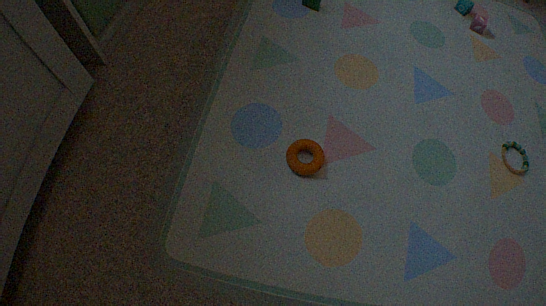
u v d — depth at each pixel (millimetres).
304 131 601
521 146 563
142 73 685
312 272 489
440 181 550
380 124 605
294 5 760
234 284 483
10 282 476
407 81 651
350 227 520
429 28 727
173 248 510
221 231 522
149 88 666
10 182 406
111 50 711
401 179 554
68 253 509
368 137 593
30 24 370
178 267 495
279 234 518
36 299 466
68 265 499
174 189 556
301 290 477
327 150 583
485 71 667
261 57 683
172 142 606
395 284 474
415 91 639
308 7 754
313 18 737
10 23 333
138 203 553
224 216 533
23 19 353
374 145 585
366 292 471
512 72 668
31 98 421
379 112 617
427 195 539
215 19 754
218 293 481
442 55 686
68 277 489
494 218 512
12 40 351
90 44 620
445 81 651
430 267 482
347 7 756
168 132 616
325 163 572
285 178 561
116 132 619
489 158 566
